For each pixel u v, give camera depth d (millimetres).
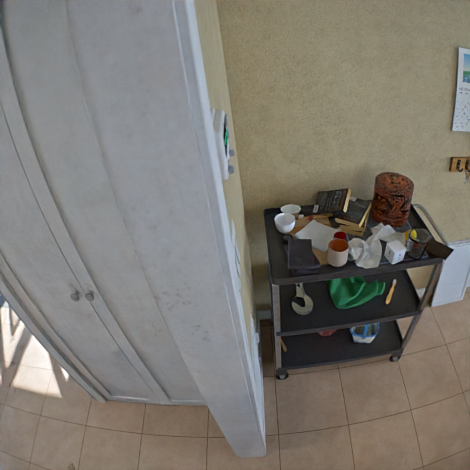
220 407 894
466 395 1357
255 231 1675
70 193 822
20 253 961
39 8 507
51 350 1310
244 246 1319
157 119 378
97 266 988
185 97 362
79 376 1461
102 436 1486
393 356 1594
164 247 501
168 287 556
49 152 743
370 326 1723
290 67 1179
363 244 1227
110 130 384
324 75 1193
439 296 1900
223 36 1103
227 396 838
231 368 731
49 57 590
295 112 1297
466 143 1331
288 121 1323
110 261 974
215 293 565
